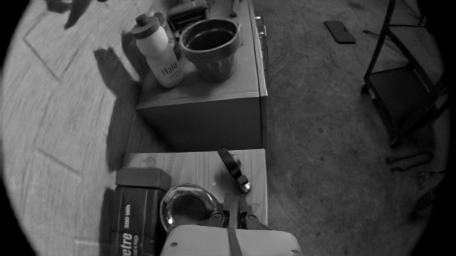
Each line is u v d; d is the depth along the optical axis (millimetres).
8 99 158
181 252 110
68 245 233
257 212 351
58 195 246
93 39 357
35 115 216
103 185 377
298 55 1727
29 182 188
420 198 664
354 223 965
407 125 884
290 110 1457
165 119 578
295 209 1107
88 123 352
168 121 587
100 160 380
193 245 119
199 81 539
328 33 1838
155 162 440
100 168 376
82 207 300
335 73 1556
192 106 521
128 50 502
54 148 256
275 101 1519
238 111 536
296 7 2176
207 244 121
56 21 240
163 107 527
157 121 589
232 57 460
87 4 315
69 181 281
